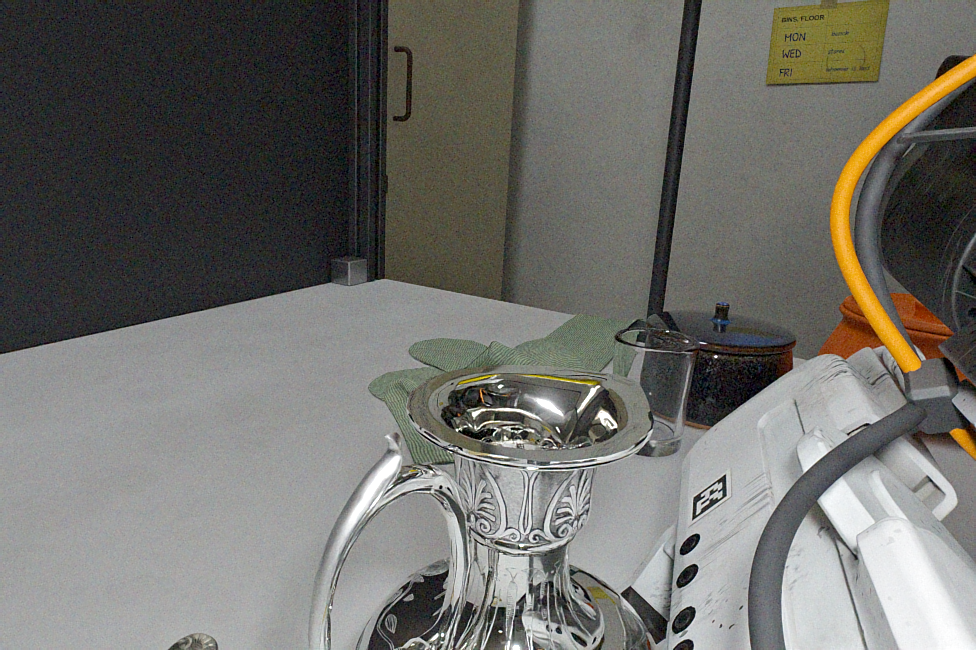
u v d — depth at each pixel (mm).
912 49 1321
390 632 198
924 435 578
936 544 127
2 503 404
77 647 299
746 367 549
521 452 159
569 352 676
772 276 1533
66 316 694
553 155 1740
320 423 536
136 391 578
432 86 1352
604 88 1639
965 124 181
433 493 164
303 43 891
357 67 962
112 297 732
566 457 157
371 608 333
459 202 1511
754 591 111
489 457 157
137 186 733
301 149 921
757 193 1514
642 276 1686
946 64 192
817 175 1447
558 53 1680
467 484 180
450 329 810
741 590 167
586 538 402
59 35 641
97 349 674
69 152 667
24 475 436
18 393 560
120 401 556
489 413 206
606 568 375
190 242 801
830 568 151
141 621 316
